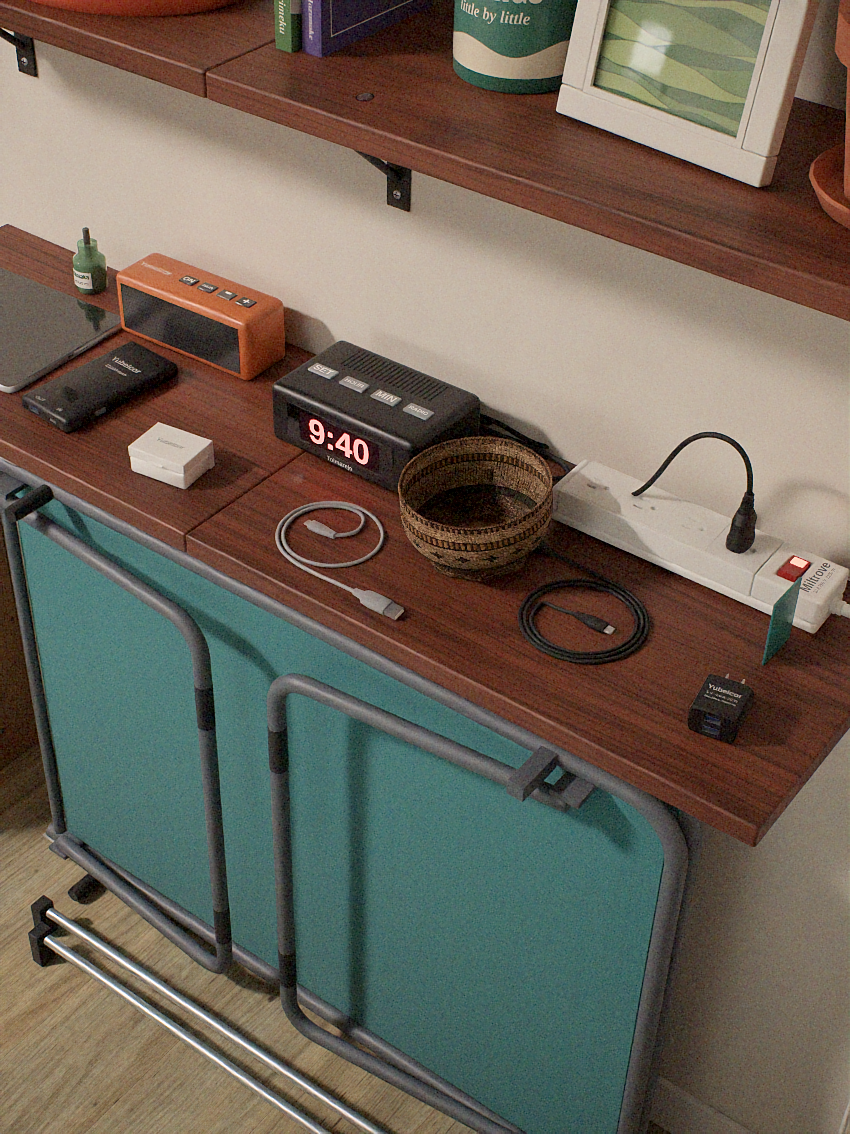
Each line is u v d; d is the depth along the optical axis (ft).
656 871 5.041
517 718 4.154
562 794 4.938
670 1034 6.110
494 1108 6.342
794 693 4.184
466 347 4.997
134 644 6.245
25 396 5.086
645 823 4.960
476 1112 6.254
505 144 3.680
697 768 3.970
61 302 5.588
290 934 6.219
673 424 4.659
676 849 4.874
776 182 3.559
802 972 5.490
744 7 3.438
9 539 6.353
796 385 4.342
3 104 5.764
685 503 4.593
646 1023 5.384
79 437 5.008
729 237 3.355
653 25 3.591
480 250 4.772
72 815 7.298
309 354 5.409
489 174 3.597
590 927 5.388
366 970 6.409
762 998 5.683
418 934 6.049
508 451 4.622
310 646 5.555
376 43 4.129
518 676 4.212
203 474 4.871
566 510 4.643
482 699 4.201
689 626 4.379
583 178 3.554
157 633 6.106
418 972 6.182
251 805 6.314
